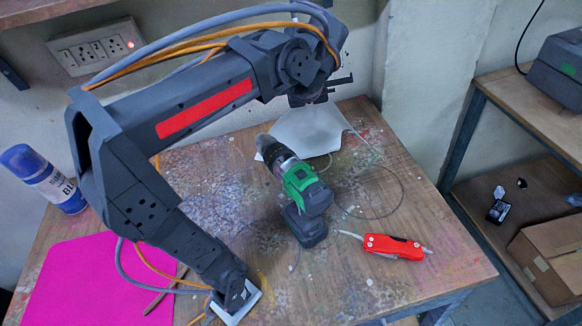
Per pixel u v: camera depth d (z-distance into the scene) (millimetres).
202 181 823
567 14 953
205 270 443
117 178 262
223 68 329
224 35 245
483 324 1231
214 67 333
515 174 1480
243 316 570
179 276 630
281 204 732
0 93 716
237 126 954
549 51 859
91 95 271
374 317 556
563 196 1368
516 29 947
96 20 658
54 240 769
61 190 755
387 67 834
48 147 848
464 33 816
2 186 903
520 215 1341
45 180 718
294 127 762
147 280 653
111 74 257
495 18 900
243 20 731
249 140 902
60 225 799
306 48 388
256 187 779
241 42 351
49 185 729
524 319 1220
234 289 508
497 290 1303
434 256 594
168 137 300
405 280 573
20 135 803
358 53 872
